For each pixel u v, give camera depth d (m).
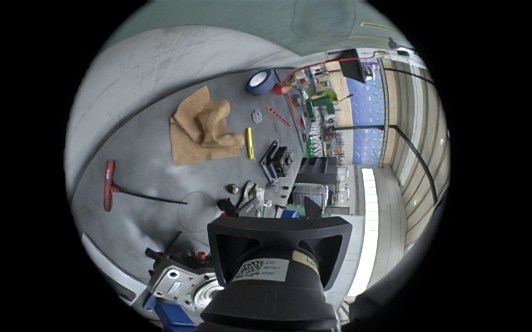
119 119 0.118
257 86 0.374
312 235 0.058
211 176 0.311
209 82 0.293
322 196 1.939
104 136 0.094
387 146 8.031
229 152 0.358
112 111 0.079
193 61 0.159
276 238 0.062
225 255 0.077
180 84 0.232
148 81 0.113
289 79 0.848
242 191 0.404
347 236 0.053
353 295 2.270
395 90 4.191
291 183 0.755
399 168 6.347
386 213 5.723
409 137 4.092
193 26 0.062
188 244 0.221
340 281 2.242
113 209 0.097
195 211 0.264
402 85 2.837
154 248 0.155
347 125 9.959
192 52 0.125
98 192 0.070
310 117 1.306
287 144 0.711
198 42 0.105
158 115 0.192
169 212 0.209
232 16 0.061
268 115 0.548
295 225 0.068
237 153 0.387
